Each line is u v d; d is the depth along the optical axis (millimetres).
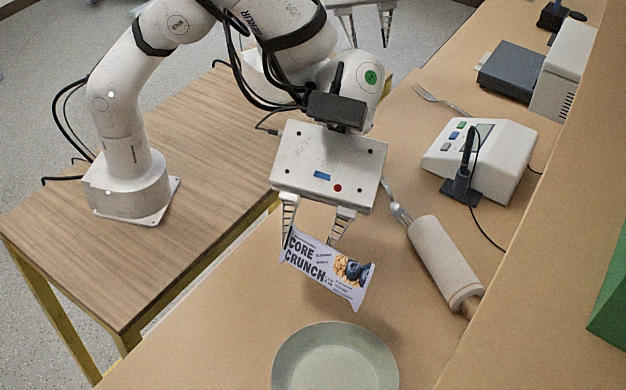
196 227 930
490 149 852
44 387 1610
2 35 3381
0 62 3110
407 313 728
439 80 1132
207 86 1238
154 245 905
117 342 838
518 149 849
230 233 942
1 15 3535
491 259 783
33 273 1056
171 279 853
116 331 792
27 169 2369
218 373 681
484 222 837
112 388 670
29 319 1797
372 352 665
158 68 2912
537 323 308
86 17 3454
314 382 651
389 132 1010
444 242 743
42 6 3661
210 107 1178
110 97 780
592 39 1202
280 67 684
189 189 998
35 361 1678
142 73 830
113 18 3408
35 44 3236
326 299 754
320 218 864
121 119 812
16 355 1695
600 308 284
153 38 835
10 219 966
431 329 707
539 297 321
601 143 426
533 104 1205
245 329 726
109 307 820
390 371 636
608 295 279
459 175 841
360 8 3334
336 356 675
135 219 942
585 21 1643
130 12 3351
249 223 985
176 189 999
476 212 854
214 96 1208
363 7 3343
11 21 3529
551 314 311
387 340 700
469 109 1054
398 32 3091
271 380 629
